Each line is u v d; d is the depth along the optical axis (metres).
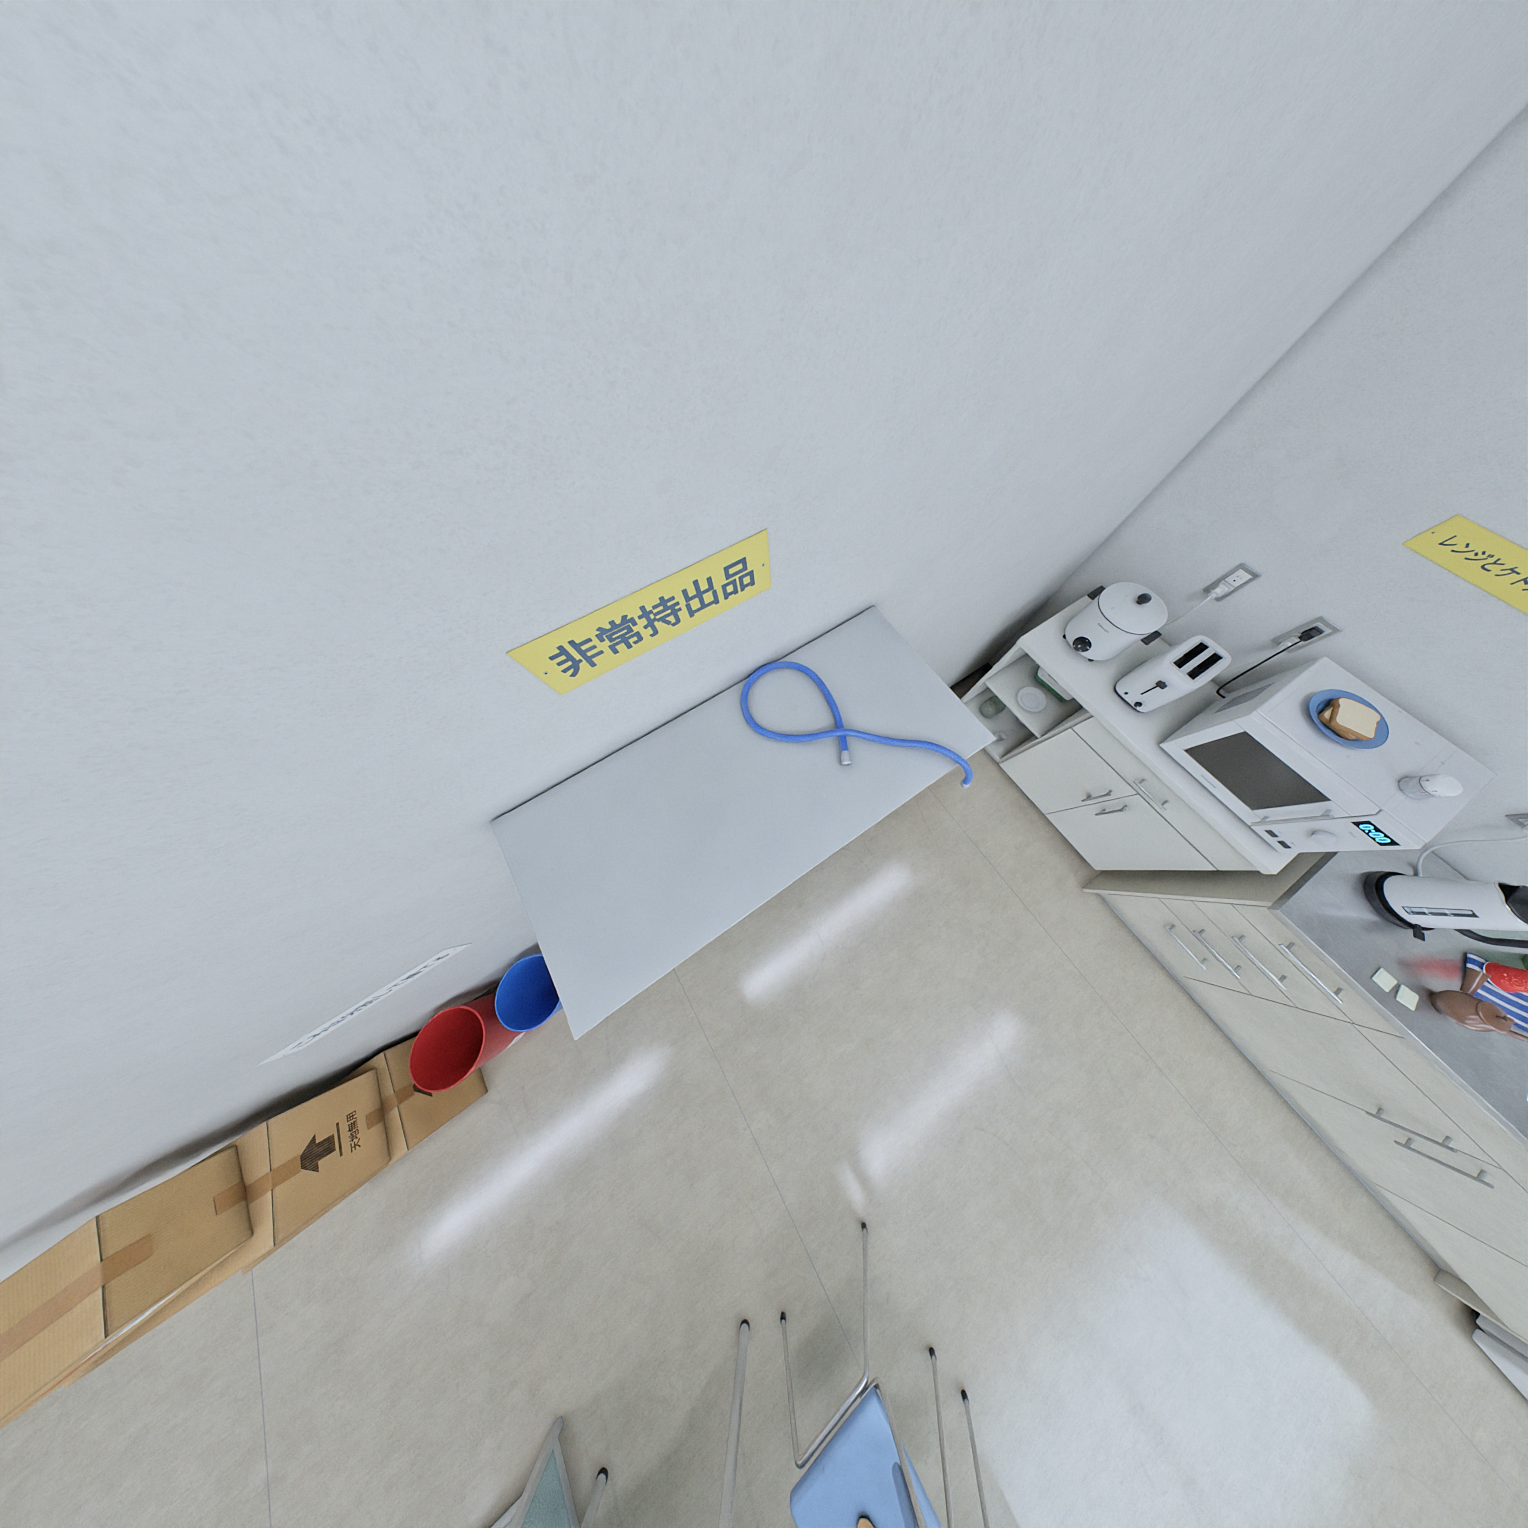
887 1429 1.130
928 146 0.280
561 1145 1.659
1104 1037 1.799
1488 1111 1.063
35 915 0.368
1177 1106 1.718
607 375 0.275
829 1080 1.734
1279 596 1.232
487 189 0.198
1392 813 1.019
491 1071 1.745
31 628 0.232
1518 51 0.589
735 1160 1.642
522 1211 1.592
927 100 0.262
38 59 0.141
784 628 0.681
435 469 0.265
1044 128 0.313
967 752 0.688
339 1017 0.993
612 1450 1.396
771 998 1.840
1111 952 1.919
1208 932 1.507
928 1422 1.418
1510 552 0.916
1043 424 0.634
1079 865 2.061
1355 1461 1.413
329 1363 1.468
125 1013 0.542
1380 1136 1.396
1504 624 0.968
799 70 0.223
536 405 0.267
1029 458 0.695
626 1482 1.375
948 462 0.570
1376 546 1.047
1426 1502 1.391
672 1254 1.550
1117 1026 1.814
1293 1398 1.453
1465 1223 1.327
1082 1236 1.576
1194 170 0.423
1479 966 1.151
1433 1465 1.416
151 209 0.164
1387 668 1.140
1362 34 0.417
